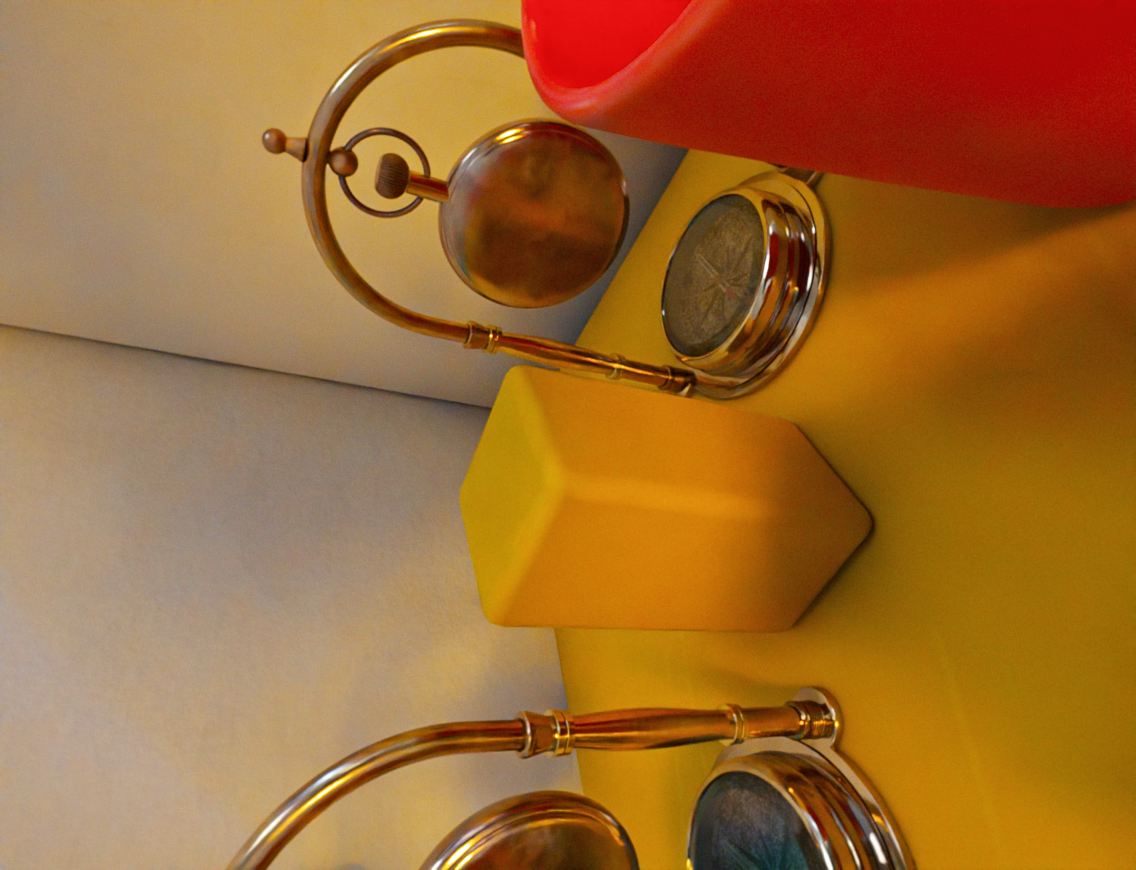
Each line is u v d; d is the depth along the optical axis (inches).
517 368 5.58
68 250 9.78
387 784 8.82
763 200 7.17
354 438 12.18
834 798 5.66
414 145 6.14
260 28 8.15
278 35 8.24
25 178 8.92
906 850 5.22
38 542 8.85
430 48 5.64
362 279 6.82
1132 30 2.76
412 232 10.64
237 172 9.41
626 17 4.60
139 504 9.74
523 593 5.10
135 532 9.47
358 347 12.17
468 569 11.46
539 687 10.64
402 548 11.17
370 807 8.56
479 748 4.64
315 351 12.06
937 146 3.42
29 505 9.09
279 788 8.27
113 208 9.45
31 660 8.00
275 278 10.79
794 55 2.62
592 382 5.83
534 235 6.78
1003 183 3.99
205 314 11.04
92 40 7.91
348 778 4.28
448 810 8.93
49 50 7.90
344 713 9.15
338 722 9.04
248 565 9.87
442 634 10.51
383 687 9.60
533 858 4.78
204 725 8.35
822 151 3.50
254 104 8.78
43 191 9.09
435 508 11.97
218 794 7.96
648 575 5.38
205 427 11.01
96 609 8.64
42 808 7.20
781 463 6.00
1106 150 3.58
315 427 11.97
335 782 4.25
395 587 10.67
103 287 10.33
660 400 6.07
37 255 9.75
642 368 8.44
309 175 6.00
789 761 6.10
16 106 8.27
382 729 9.23
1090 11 2.62
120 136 8.76
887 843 5.30
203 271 10.45
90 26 7.80
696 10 2.44
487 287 7.07
